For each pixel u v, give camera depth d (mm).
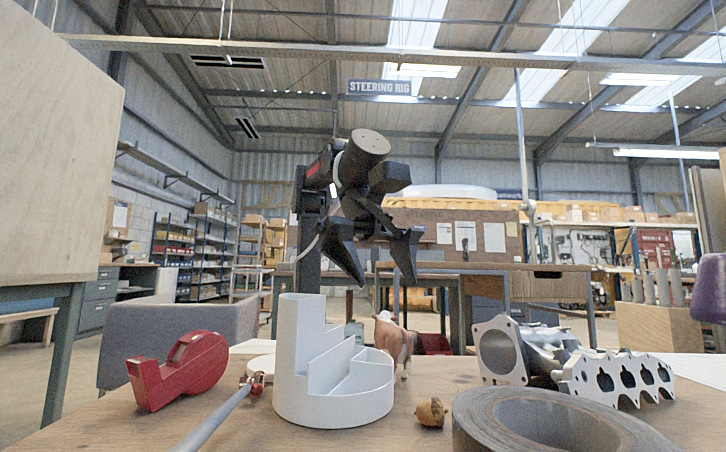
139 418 312
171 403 347
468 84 7716
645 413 347
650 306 3136
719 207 3057
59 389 1278
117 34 5119
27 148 1094
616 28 5725
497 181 10555
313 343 356
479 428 210
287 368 322
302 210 734
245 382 375
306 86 8157
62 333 1303
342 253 413
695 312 186
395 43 6885
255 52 2991
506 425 253
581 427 239
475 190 8079
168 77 6867
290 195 9993
